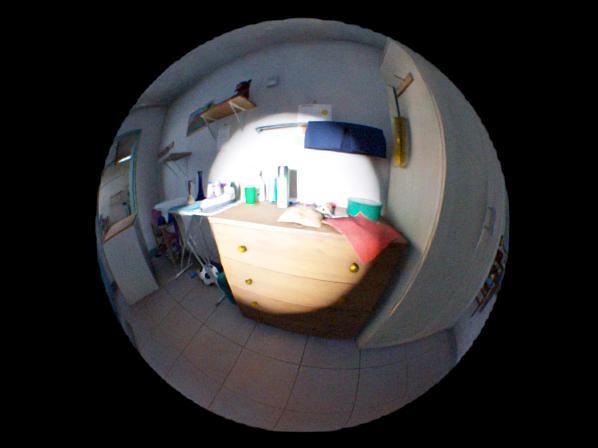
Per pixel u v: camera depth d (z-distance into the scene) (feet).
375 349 1.974
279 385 1.260
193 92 2.061
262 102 2.184
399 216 1.835
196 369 0.928
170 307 2.226
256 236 1.703
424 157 1.048
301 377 1.504
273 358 1.923
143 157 2.417
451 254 0.951
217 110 1.930
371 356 1.813
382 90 1.519
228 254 1.961
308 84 1.850
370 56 0.964
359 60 1.184
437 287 1.134
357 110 1.916
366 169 2.337
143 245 2.650
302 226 1.587
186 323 2.049
